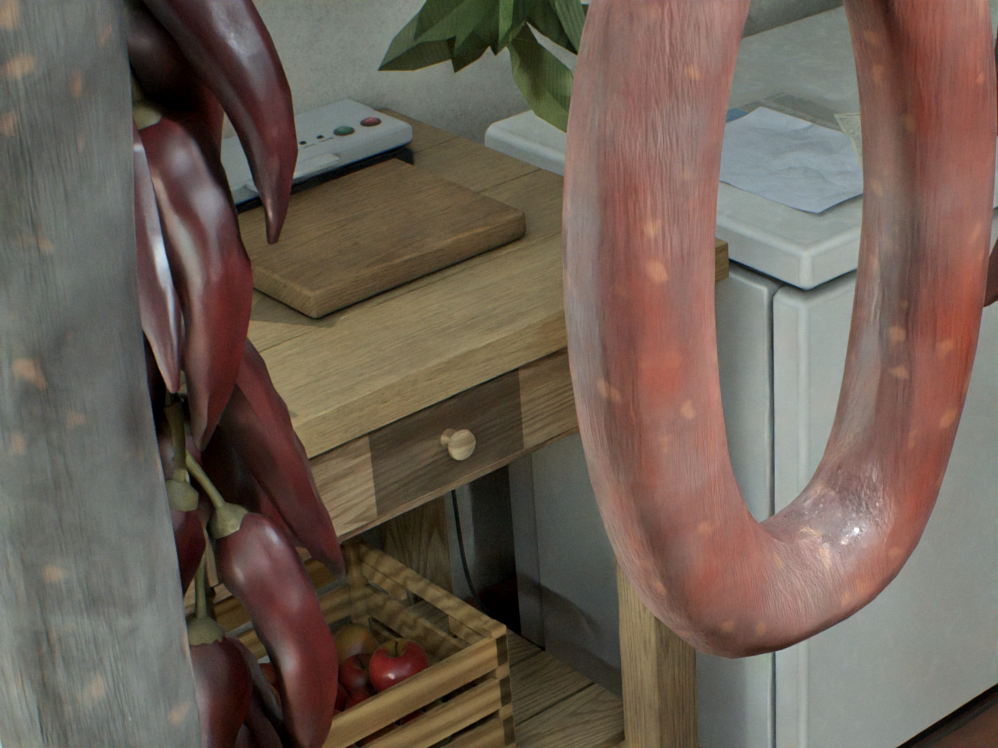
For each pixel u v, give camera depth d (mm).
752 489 2829
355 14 2851
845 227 2632
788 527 560
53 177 357
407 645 2809
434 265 2469
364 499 2334
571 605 3251
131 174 378
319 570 2939
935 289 541
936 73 509
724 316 2733
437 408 2355
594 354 487
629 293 476
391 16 2892
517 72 863
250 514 852
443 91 3004
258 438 822
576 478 3111
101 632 402
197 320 768
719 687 3056
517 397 2430
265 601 854
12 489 385
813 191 2721
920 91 511
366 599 2995
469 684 3006
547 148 2878
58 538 391
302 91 2843
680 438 499
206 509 872
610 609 3179
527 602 3337
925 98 512
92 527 392
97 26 354
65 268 366
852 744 3047
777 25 3399
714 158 470
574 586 3225
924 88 511
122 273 377
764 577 536
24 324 369
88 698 407
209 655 859
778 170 2780
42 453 382
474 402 2389
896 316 547
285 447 826
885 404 558
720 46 454
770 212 2674
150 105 751
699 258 479
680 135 460
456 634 2851
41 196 357
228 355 780
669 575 519
